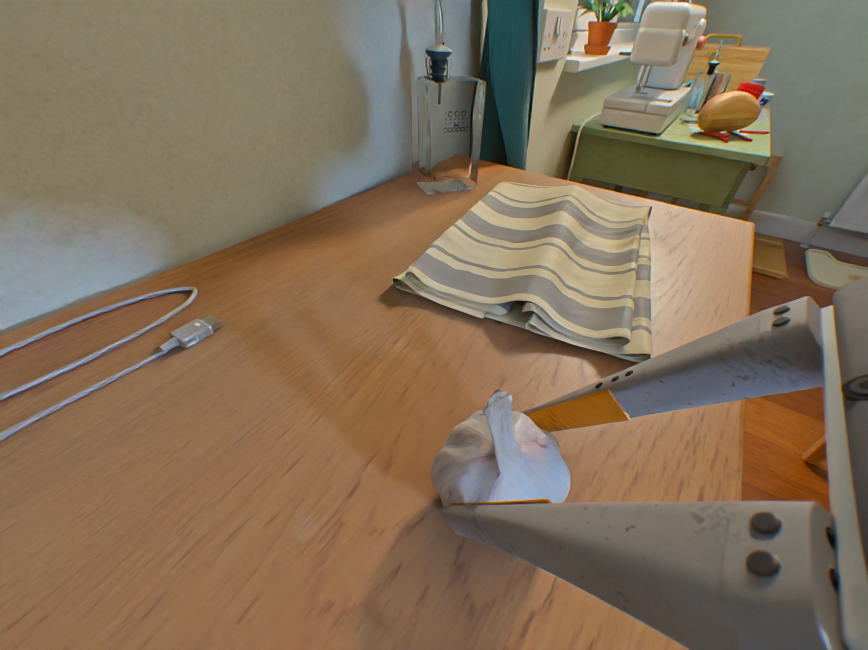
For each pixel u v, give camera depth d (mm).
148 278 341
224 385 240
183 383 240
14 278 273
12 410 220
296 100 394
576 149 1153
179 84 309
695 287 355
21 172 257
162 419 219
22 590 157
